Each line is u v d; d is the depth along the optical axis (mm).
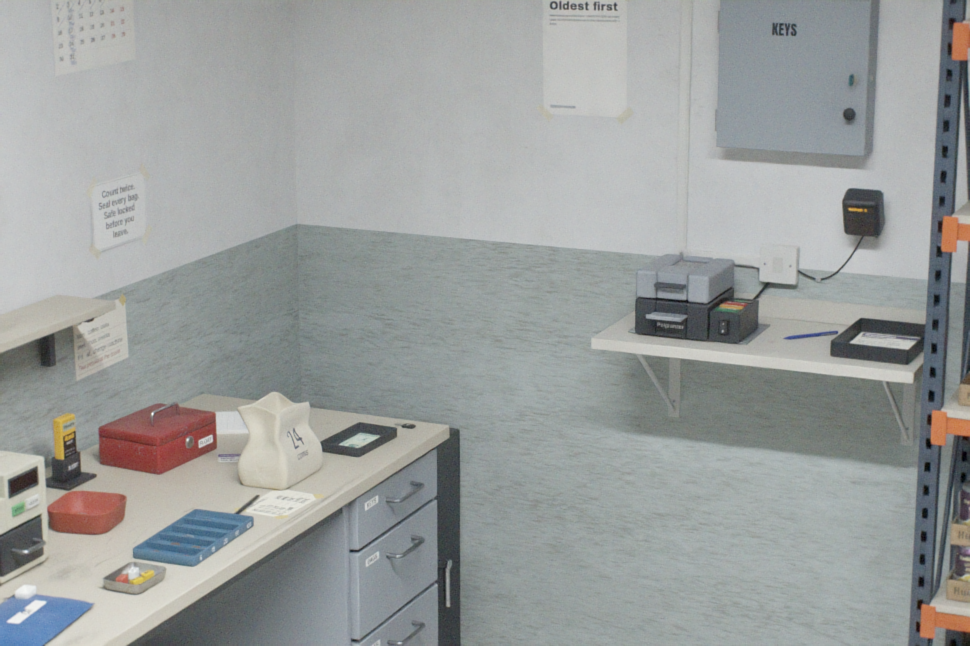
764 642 4868
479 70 4839
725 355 4362
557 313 4898
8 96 4006
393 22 4904
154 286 4560
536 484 5026
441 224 4973
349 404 5197
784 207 4605
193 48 4612
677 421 4832
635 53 4669
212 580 3629
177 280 4646
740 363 4352
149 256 4529
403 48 4909
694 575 4904
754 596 4852
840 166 4531
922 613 4190
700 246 4709
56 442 4095
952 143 3952
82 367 4329
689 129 4652
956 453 4386
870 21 4354
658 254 4757
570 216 4827
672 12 4611
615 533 4967
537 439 4997
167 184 4568
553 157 4811
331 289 5142
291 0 5002
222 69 4736
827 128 4444
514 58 4795
